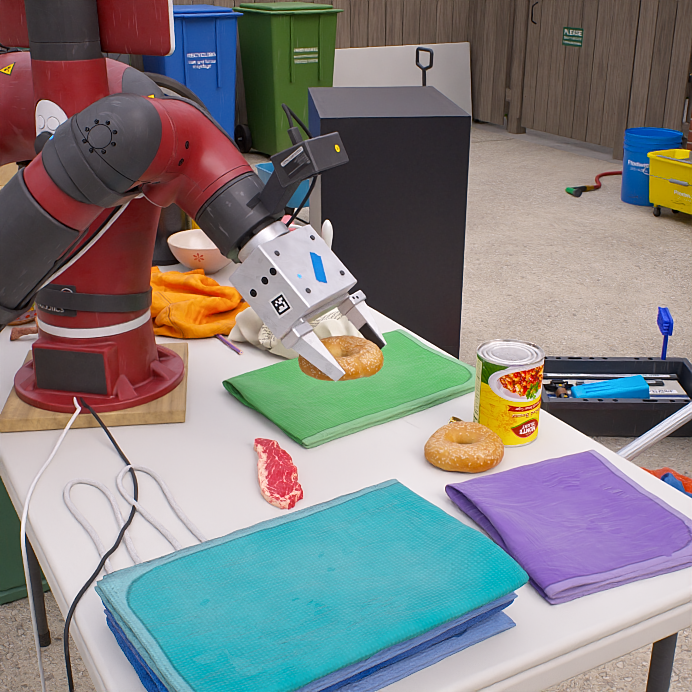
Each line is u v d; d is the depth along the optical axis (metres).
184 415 1.151
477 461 1.033
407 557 0.815
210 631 0.728
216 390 1.240
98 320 1.134
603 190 5.478
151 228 1.145
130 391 1.157
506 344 1.121
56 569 0.885
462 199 2.513
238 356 1.344
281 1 6.541
